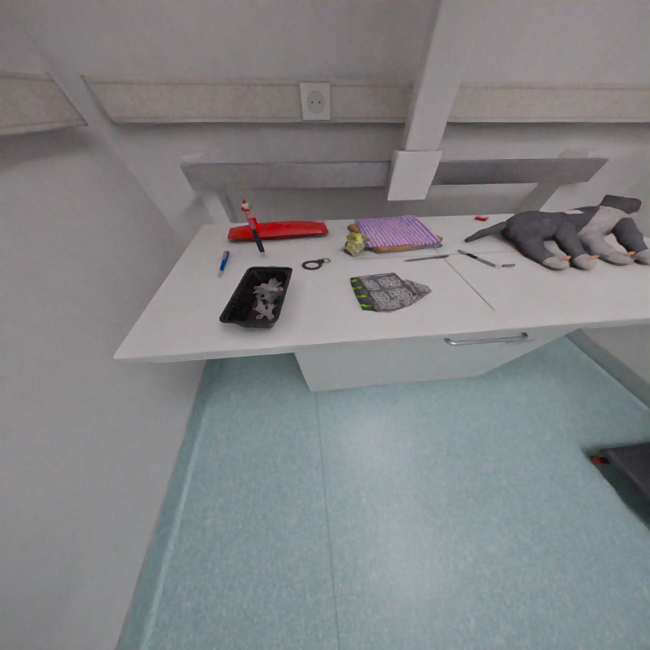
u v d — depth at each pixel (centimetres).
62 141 55.2
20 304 43.4
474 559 69.8
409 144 62.3
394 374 94.7
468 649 58.3
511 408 104.1
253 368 118.8
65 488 46.8
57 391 47.6
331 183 74.2
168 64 56.8
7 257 42.4
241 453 90.3
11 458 39.6
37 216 48.0
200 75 58.9
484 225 75.9
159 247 86.3
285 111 64.0
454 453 90.7
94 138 64.2
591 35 59.6
